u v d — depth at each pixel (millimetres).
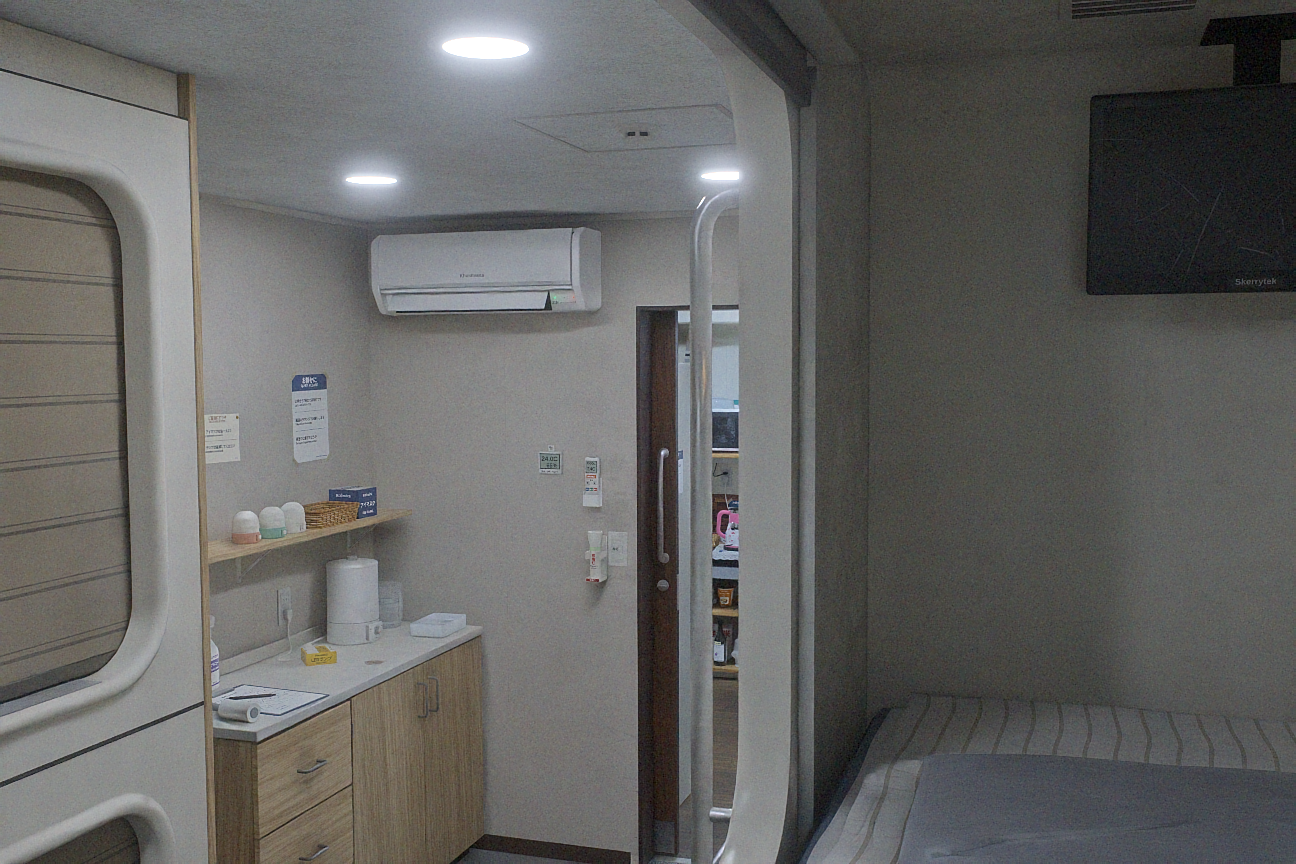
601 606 4450
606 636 4451
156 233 2087
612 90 2337
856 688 1746
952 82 1727
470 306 4316
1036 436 1741
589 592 4461
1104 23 1500
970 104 1738
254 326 4008
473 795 4516
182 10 1788
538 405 4478
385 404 4670
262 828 3320
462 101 2432
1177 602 1698
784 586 1312
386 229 4624
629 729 4446
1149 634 1711
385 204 4060
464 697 4435
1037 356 1735
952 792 1148
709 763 1537
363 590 4262
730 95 1263
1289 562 1652
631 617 4417
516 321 4485
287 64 2120
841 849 1184
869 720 1839
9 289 1882
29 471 1922
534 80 2250
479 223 4497
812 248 1314
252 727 3315
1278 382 1643
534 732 4562
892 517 1810
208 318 3792
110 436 2084
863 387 1763
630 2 1757
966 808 1102
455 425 4585
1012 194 1732
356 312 4584
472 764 4504
